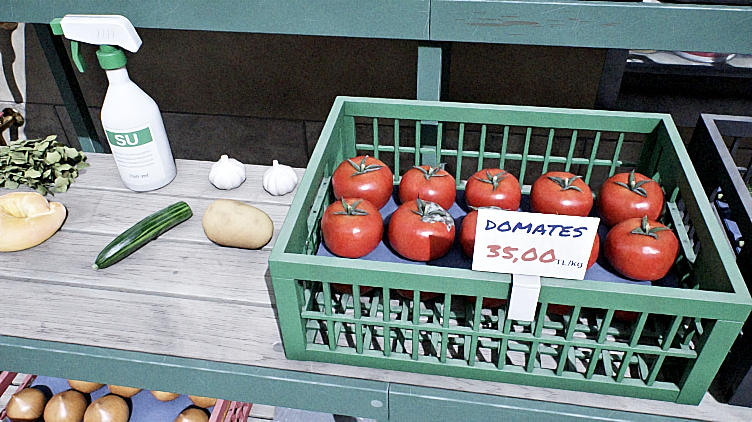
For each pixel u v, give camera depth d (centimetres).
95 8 77.3
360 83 123.4
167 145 84.8
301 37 119.0
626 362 54.0
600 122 70.9
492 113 72.3
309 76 124.2
